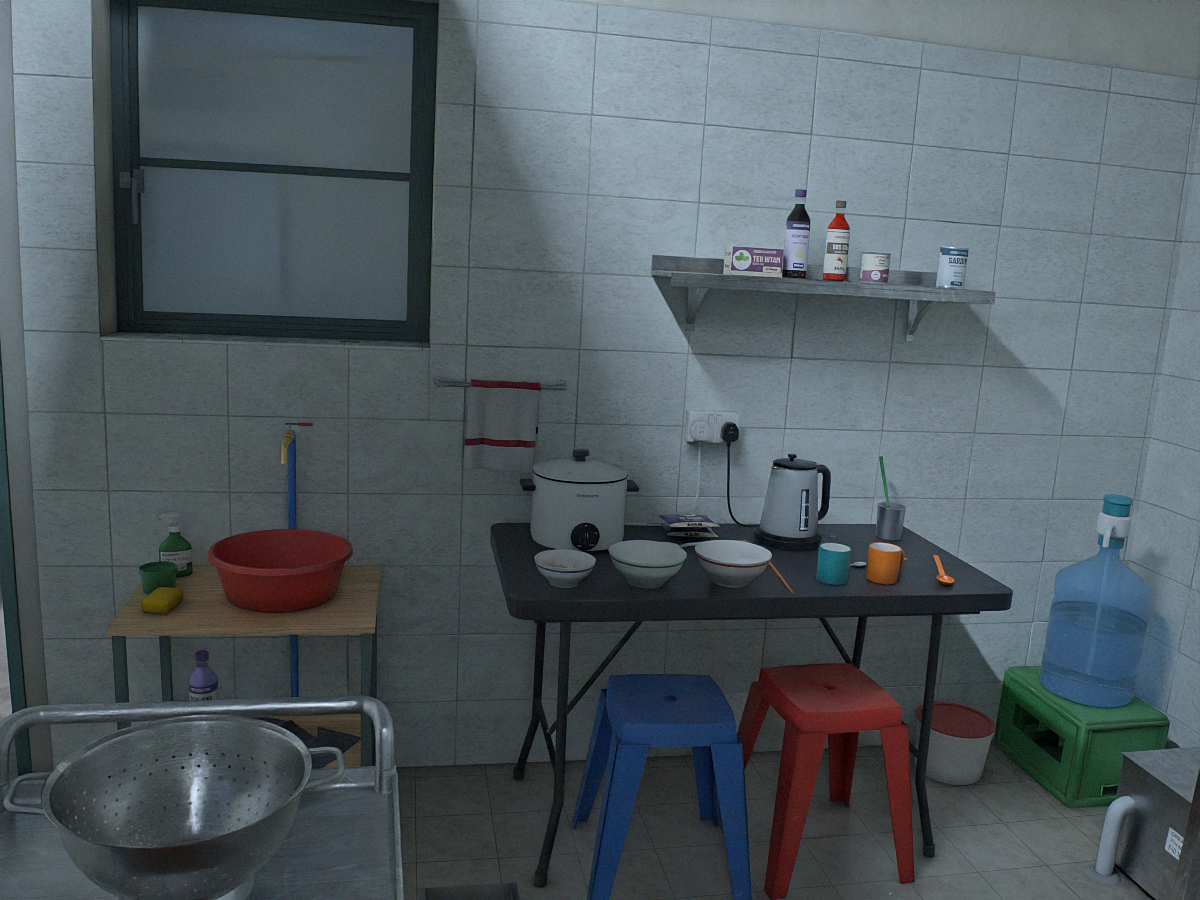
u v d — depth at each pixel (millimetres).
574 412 2671
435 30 2546
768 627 2918
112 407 2444
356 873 975
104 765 957
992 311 2841
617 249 2600
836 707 2320
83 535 2495
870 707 2329
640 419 2710
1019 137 2745
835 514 2882
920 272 2769
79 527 2489
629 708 2258
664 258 2624
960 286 2638
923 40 2646
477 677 2779
